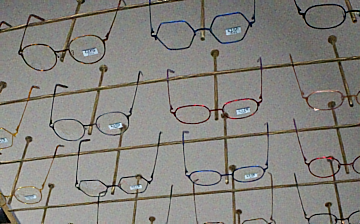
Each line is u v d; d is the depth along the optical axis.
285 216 1.200
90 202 1.123
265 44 0.881
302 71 0.912
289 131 0.926
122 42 0.908
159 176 1.145
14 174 1.183
